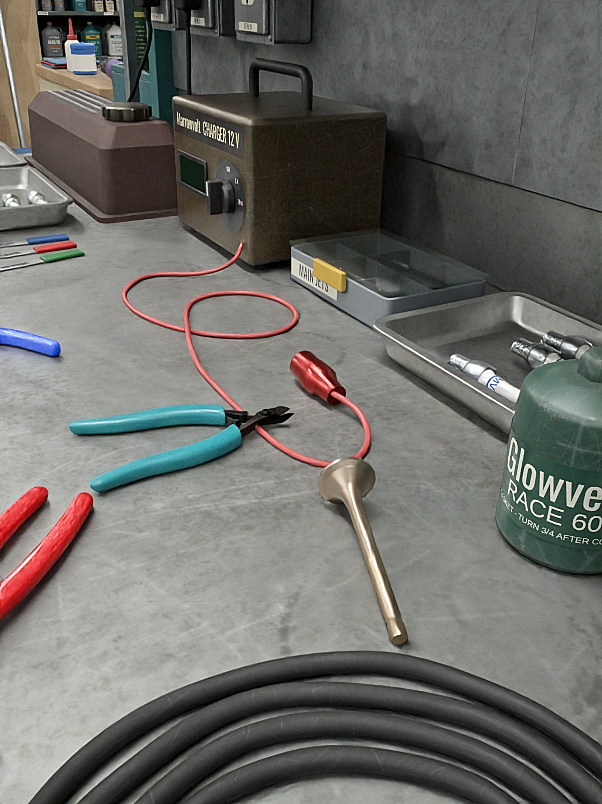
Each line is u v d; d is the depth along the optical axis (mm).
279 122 735
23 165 1114
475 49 715
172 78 1356
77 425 497
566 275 689
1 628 351
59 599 368
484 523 427
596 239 652
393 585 381
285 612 363
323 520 427
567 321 625
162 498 442
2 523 399
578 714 315
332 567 392
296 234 795
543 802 273
